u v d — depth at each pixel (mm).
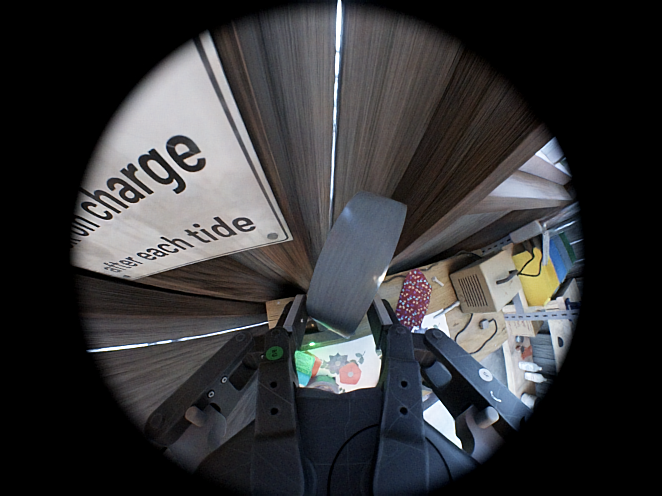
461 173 93
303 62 55
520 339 818
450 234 507
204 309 225
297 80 65
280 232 92
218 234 75
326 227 280
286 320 79
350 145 127
